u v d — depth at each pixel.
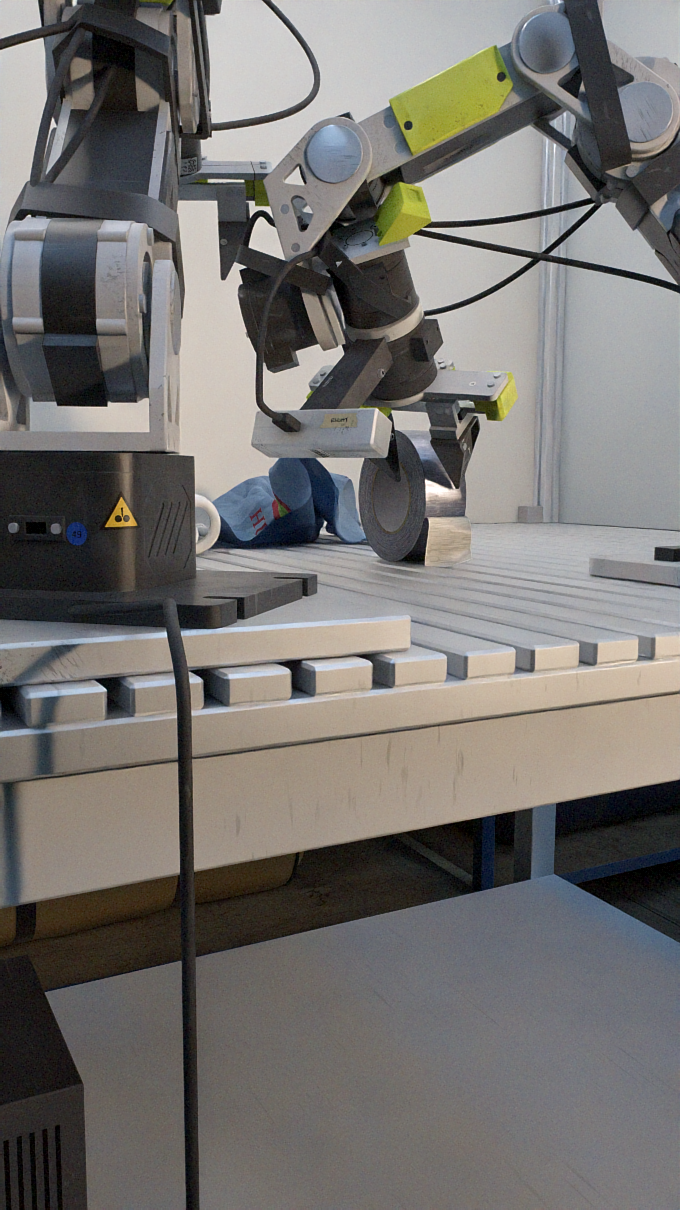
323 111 1.344
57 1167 0.807
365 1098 1.030
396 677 0.394
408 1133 0.976
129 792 0.358
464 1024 1.170
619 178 0.643
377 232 0.665
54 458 0.404
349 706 0.385
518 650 0.433
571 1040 1.138
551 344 1.529
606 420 1.467
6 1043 0.867
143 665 0.357
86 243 0.412
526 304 1.535
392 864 1.957
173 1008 1.203
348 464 1.422
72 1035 1.144
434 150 0.663
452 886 1.853
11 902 0.342
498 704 0.419
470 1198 0.888
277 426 0.630
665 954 1.344
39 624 0.379
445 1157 0.941
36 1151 0.798
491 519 1.550
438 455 0.758
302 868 1.935
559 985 1.261
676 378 1.343
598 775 0.464
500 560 0.859
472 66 0.640
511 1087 1.050
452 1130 0.980
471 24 1.436
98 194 0.455
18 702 0.342
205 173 0.764
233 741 0.364
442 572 0.749
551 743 0.448
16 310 0.407
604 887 2.139
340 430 0.622
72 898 1.587
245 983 1.263
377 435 0.616
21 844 0.342
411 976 1.282
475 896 1.527
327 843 0.399
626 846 2.058
